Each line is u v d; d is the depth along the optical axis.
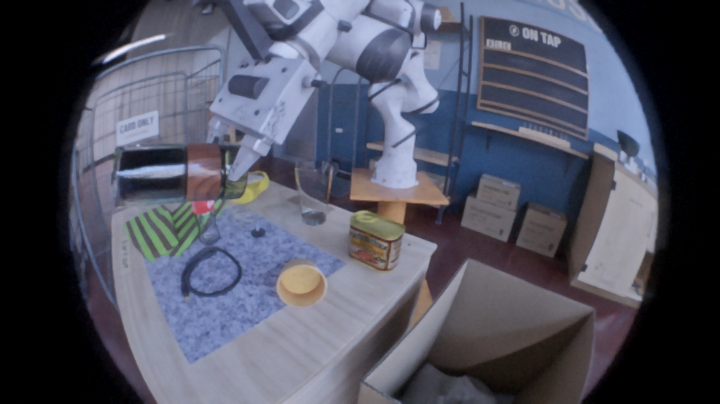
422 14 0.502
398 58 0.305
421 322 0.343
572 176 1.422
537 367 0.404
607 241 0.893
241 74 0.232
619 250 0.818
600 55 0.811
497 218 1.731
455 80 1.816
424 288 1.233
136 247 0.389
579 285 1.132
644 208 0.602
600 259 0.942
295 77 0.206
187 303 0.303
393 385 0.410
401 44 0.295
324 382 0.294
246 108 0.220
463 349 0.554
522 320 0.428
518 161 1.702
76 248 0.531
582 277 1.049
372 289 0.402
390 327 0.470
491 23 1.408
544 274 1.324
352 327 0.324
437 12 0.504
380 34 0.288
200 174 0.207
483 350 0.512
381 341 0.454
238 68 0.250
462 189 2.083
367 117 2.074
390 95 0.798
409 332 0.319
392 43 0.288
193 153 0.203
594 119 1.143
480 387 0.476
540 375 0.388
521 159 1.681
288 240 0.515
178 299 0.304
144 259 0.364
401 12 0.366
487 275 0.471
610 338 0.589
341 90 2.554
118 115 4.069
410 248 0.525
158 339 0.218
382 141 2.315
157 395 0.123
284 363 0.254
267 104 0.208
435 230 1.852
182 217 0.549
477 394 0.399
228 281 0.373
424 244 0.542
